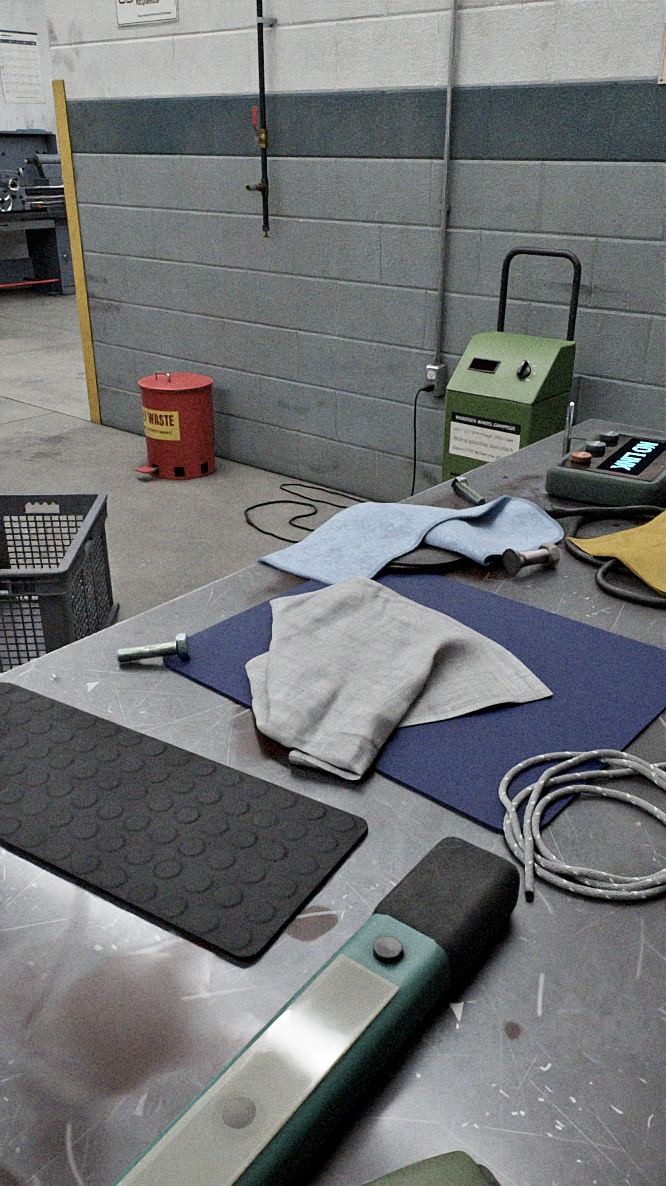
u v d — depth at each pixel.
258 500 3.719
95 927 0.509
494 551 0.939
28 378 5.630
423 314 3.293
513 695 0.716
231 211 3.702
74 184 4.239
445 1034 0.449
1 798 0.602
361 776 0.618
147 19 3.649
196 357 4.108
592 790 0.610
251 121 3.495
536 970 0.484
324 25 3.168
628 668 0.758
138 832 0.572
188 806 0.595
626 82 2.624
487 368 2.811
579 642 0.797
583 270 2.875
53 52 4.049
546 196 2.873
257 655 0.774
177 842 0.564
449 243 3.136
